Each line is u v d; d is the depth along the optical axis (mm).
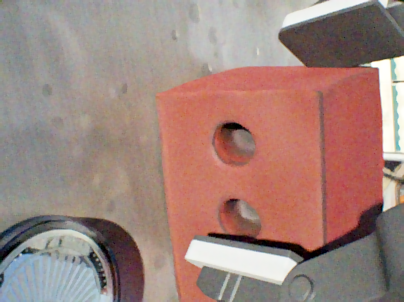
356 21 134
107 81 133
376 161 157
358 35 139
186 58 160
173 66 155
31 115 115
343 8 134
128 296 145
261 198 134
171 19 153
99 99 132
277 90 124
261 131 129
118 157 138
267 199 133
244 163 139
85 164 129
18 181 113
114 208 138
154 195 151
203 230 149
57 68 120
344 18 135
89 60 128
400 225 81
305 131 122
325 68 159
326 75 143
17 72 111
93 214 132
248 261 111
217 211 144
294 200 128
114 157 137
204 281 125
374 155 155
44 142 119
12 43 110
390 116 2362
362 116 143
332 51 151
